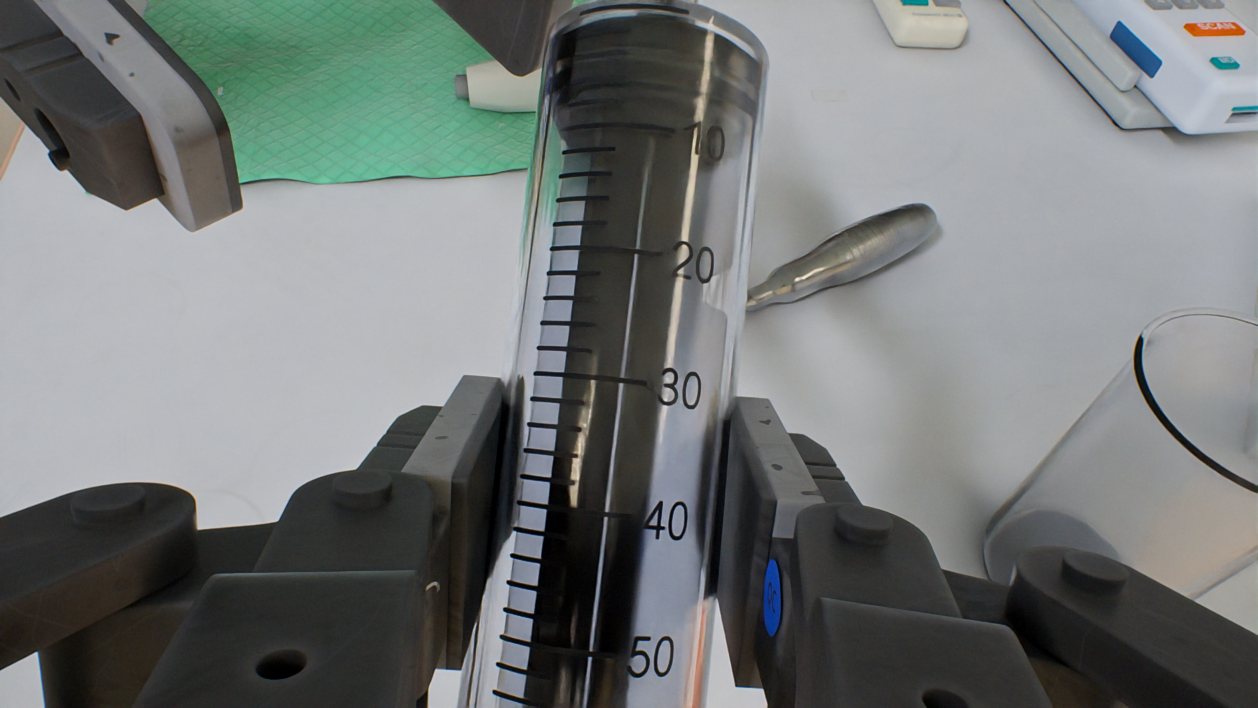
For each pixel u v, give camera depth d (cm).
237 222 44.1
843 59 60.2
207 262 42.1
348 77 52.8
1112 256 48.7
